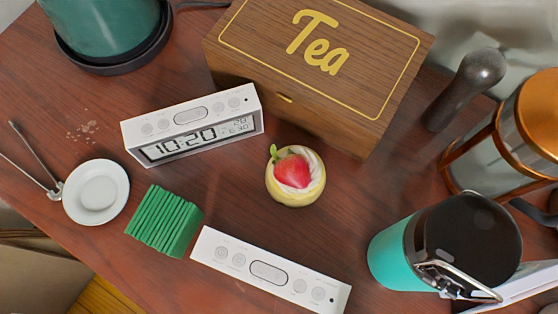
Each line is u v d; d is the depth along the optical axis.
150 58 0.577
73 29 0.500
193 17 0.609
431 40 0.475
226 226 0.499
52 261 1.101
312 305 0.392
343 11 0.491
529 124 0.336
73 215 0.494
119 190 0.506
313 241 0.491
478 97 0.553
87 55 0.550
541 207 0.499
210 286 0.475
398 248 0.344
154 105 0.559
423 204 0.503
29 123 0.553
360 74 0.461
